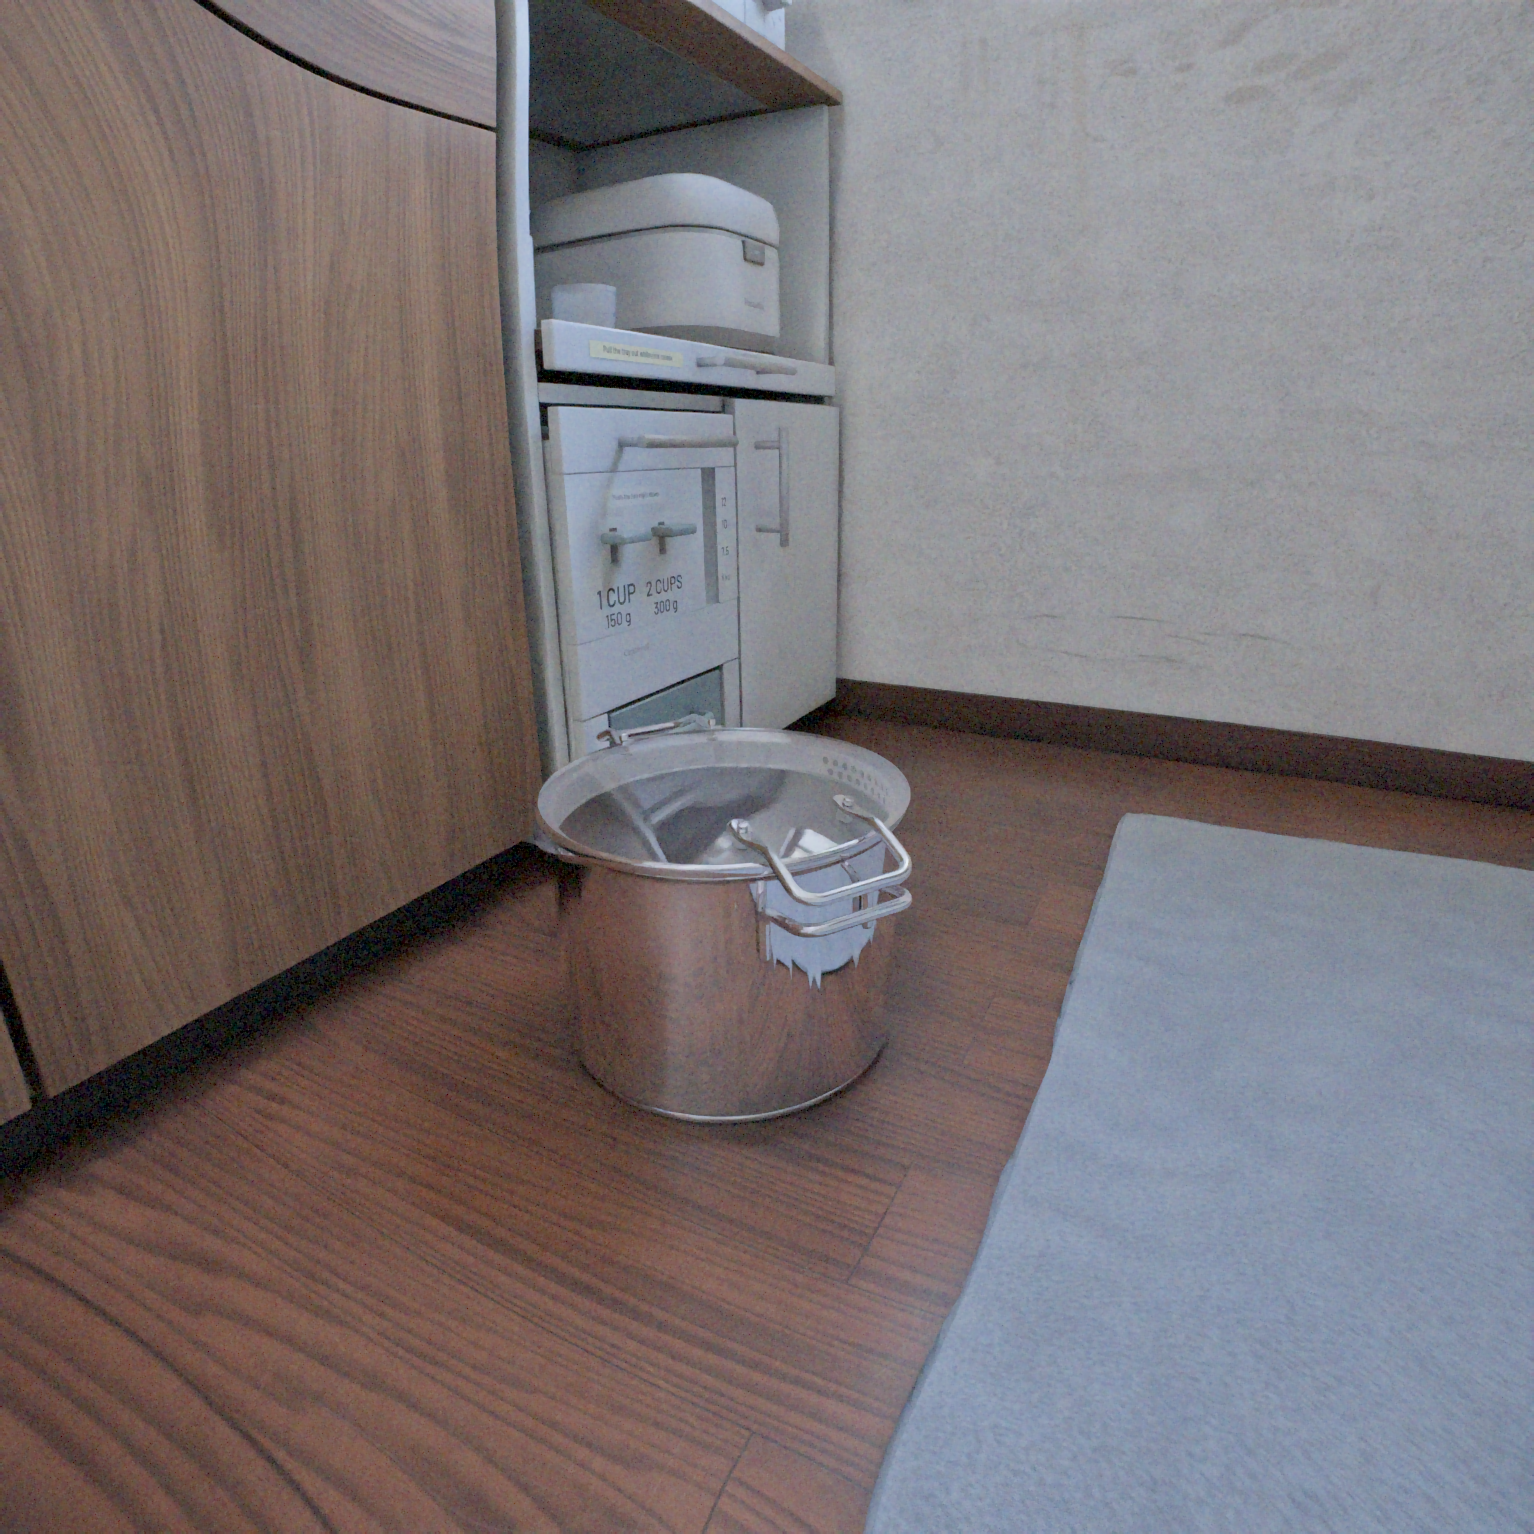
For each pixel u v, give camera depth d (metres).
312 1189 0.487
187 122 0.463
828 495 1.259
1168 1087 0.573
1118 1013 0.654
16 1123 0.493
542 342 0.743
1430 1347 0.392
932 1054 0.619
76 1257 0.443
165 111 0.455
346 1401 0.366
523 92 0.676
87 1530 0.354
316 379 0.569
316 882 0.622
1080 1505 0.325
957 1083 0.590
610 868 0.512
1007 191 1.097
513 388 0.747
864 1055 0.586
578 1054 0.598
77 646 0.450
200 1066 0.587
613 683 0.869
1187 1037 0.621
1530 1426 0.377
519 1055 0.621
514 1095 0.582
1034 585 1.216
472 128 0.641
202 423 0.501
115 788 0.481
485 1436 0.351
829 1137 0.545
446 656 0.705
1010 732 1.277
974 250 1.137
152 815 0.505
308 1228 0.457
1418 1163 0.479
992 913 0.804
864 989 0.569
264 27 0.494
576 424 0.776
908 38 1.089
